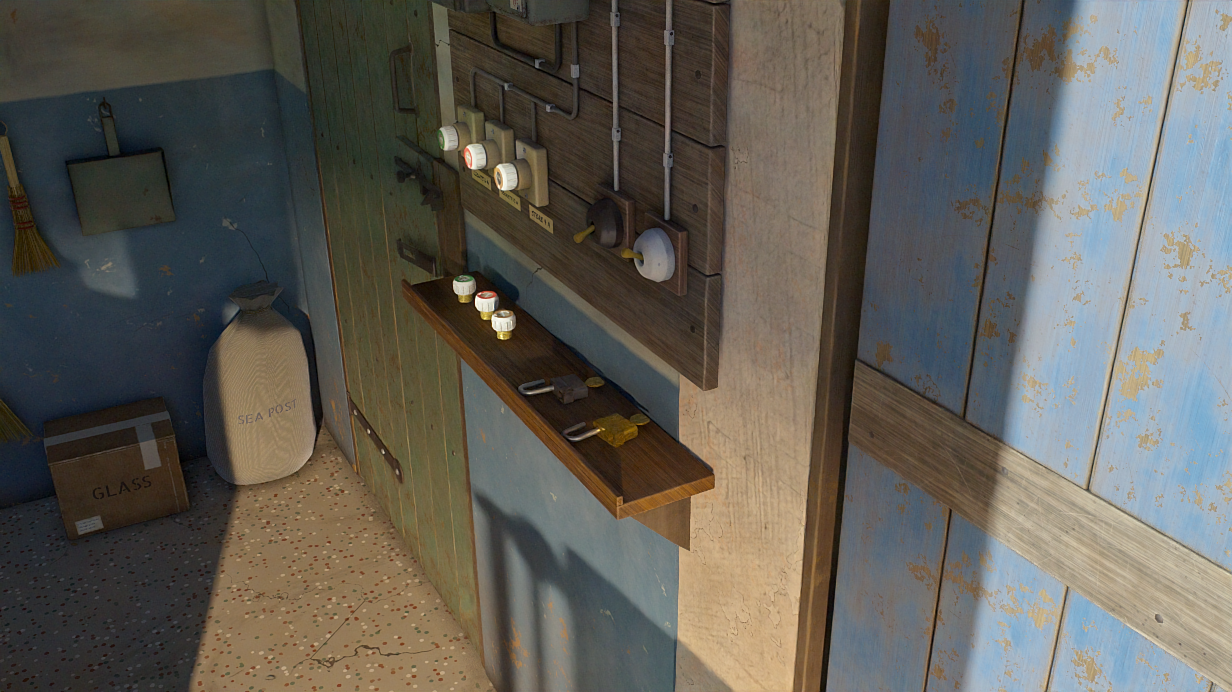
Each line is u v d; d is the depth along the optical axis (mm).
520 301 1793
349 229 2644
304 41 2622
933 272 973
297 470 3189
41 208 2800
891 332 1037
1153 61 752
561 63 1427
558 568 1915
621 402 1519
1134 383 825
